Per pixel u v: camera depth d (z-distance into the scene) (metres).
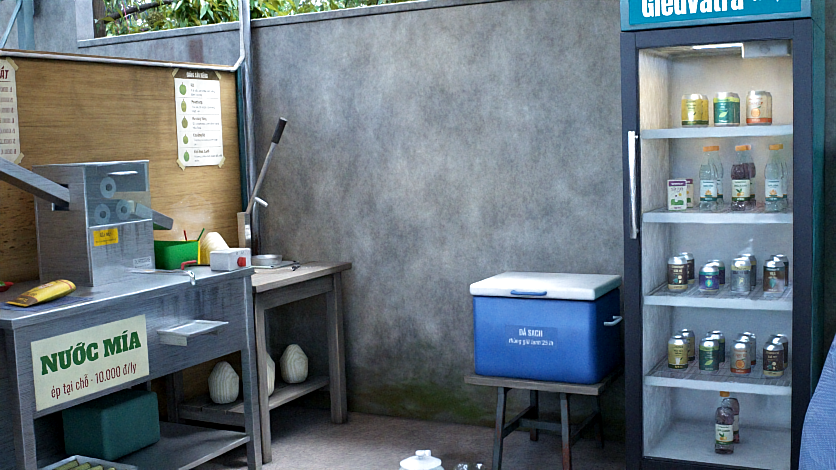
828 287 3.409
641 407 3.124
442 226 4.101
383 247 4.247
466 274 4.072
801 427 2.891
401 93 4.126
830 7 3.308
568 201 3.830
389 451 3.827
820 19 3.066
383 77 4.158
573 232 3.834
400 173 4.169
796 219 2.837
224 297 3.408
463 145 4.016
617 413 3.826
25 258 3.345
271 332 4.582
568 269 3.859
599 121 3.737
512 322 3.475
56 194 3.091
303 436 4.062
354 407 4.407
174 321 3.175
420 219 4.147
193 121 4.134
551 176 3.852
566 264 3.861
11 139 3.280
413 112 4.108
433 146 4.081
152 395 3.461
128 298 2.960
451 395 4.166
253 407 3.556
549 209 3.870
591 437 3.887
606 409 3.846
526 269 3.944
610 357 3.517
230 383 3.873
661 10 2.960
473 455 3.741
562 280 3.546
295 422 4.273
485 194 3.993
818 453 0.963
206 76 4.206
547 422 3.632
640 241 3.070
